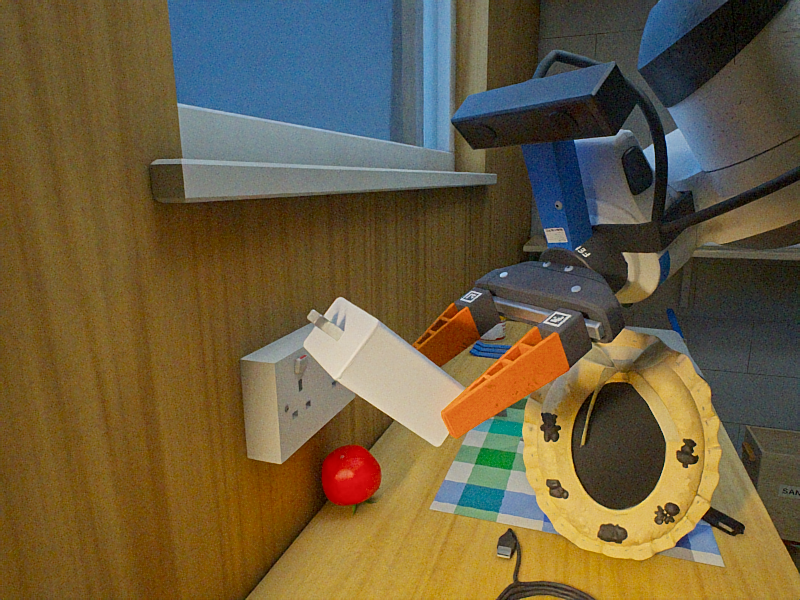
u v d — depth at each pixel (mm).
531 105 314
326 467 556
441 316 386
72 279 285
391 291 748
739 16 299
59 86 271
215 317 397
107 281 306
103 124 297
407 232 797
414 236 830
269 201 453
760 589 456
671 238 353
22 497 266
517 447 699
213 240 389
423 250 879
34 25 257
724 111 324
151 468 346
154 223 336
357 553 505
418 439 725
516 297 377
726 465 652
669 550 503
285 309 488
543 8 2184
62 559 290
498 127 350
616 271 367
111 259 307
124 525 328
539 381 317
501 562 491
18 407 262
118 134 306
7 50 246
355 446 572
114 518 321
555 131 319
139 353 331
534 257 2407
